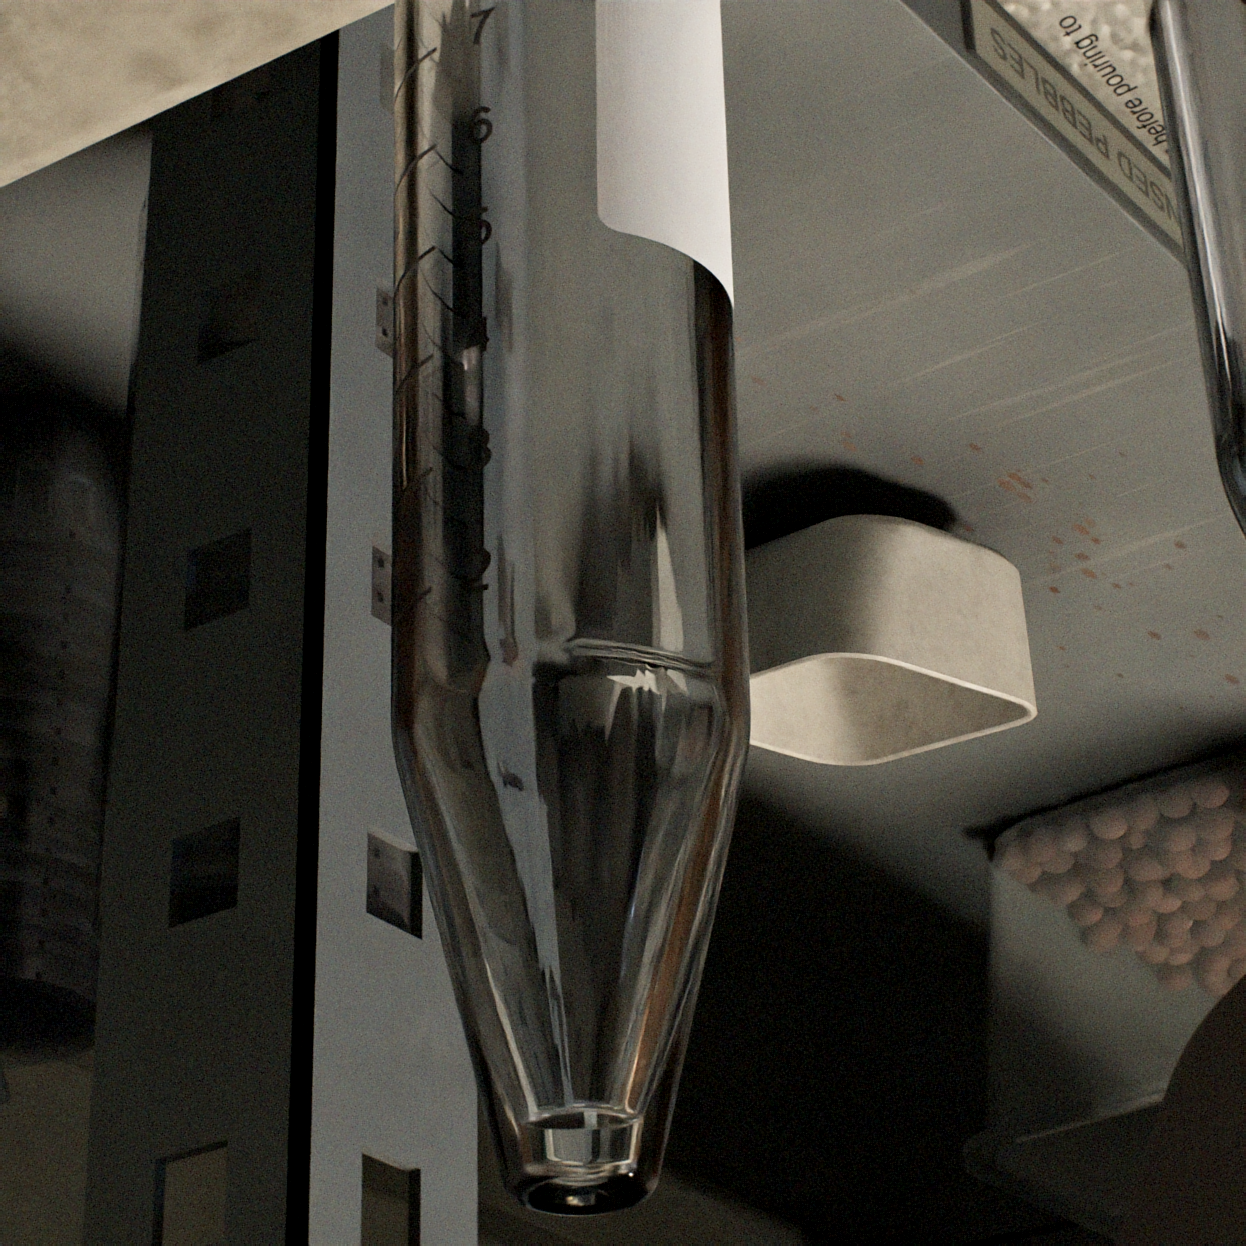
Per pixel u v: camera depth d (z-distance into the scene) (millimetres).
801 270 842
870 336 867
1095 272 845
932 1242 1461
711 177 169
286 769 476
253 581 497
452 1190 465
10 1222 1082
